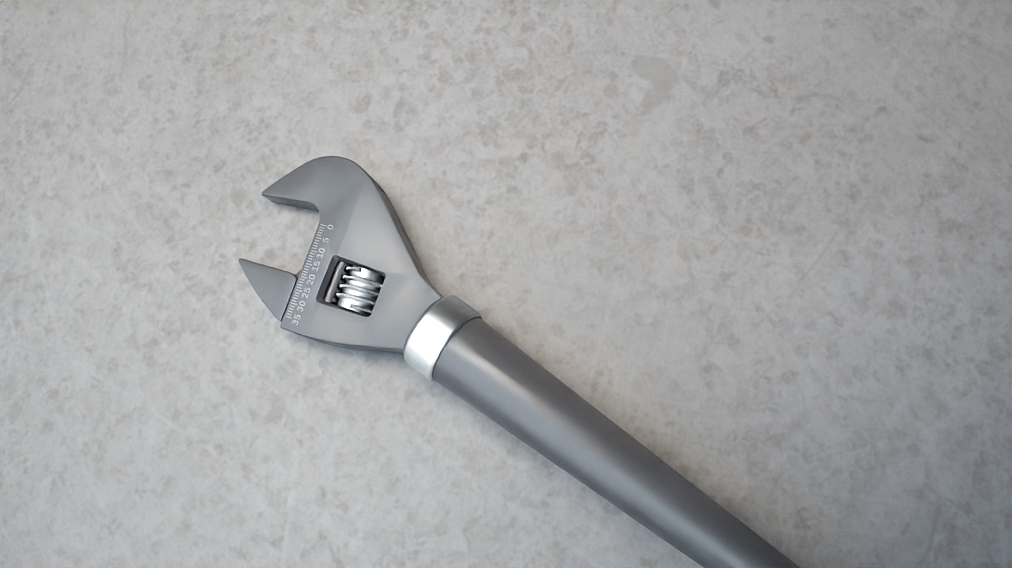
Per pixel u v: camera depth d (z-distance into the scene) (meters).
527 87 0.253
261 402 0.237
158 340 0.244
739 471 0.220
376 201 0.232
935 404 0.220
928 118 0.239
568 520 0.221
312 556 0.225
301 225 0.249
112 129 0.263
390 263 0.227
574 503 0.222
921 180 0.235
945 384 0.221
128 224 0.254
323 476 0.230
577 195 0.243
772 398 0.224
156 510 0.232
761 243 0.235
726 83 0.248
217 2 0.271
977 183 0.233
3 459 0.239
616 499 0.197
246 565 0.226
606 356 0.231
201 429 0.236
